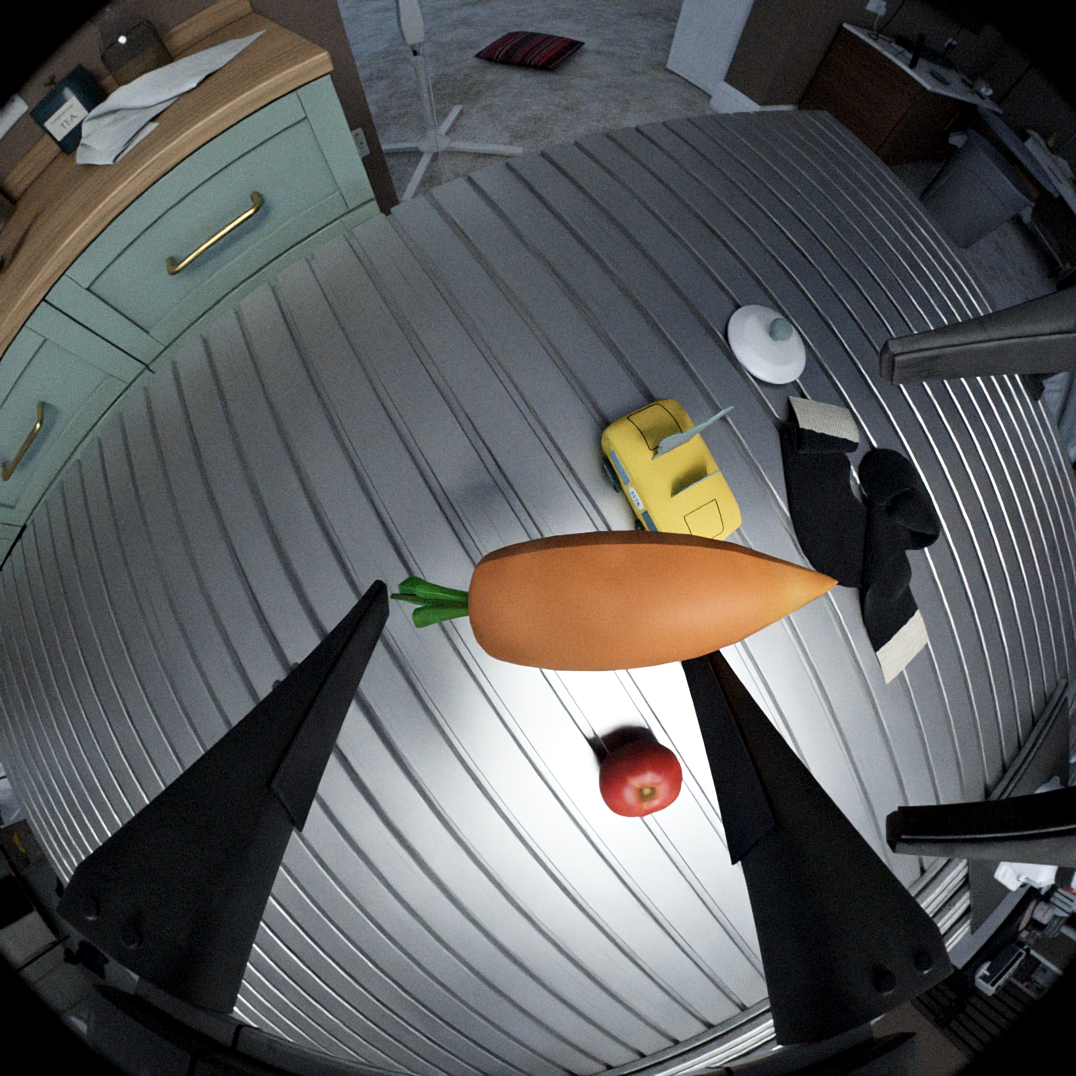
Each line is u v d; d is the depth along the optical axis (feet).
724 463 1.184
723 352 1.265
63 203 0.681
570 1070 0.910
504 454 1.171
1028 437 1.260
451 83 4.237
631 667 0.392
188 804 0.183
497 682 1.107
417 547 1.139
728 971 0.995
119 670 1.062
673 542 0.384
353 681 0.373
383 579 1.128
